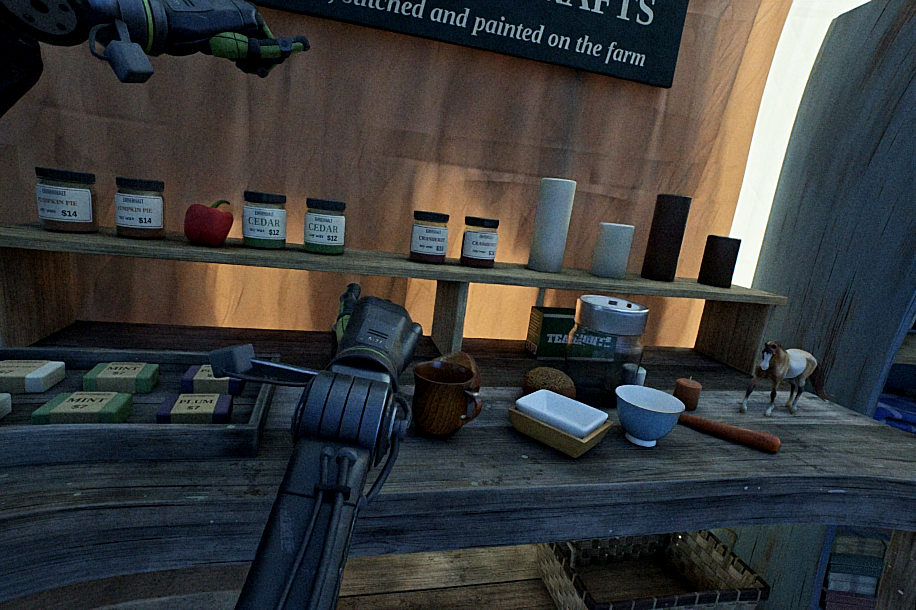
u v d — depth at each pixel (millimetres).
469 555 1186
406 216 1163
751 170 1404
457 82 1121
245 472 543
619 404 723
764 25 1265
